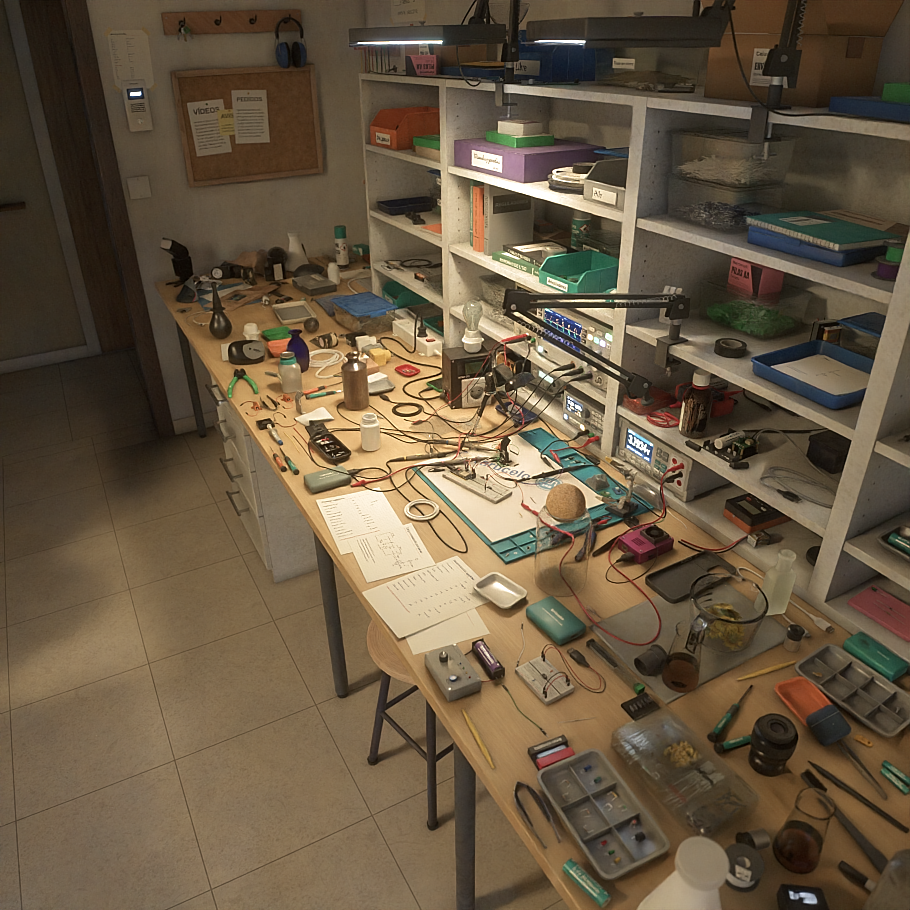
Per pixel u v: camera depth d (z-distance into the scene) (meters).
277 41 2.984
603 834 0.944
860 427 1.145
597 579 1.398
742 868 0.874
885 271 1.102
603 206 1.570
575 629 1.253
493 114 2.080
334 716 2.053
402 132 2.357
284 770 1.899
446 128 2.032
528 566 1.435
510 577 1.407
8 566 2.648
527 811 0.979
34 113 3.729
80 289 4.220
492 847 1.708
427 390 2.133
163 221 3.082
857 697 1.131
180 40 2.813
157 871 1.657
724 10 1.071
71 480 3.168
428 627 1.292
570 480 1.691
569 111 2.083
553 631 1.251
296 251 3.197
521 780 1.022
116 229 2.998
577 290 1.733
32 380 4.119
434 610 1.328
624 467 1.714
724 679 1.175
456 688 1.137
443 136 2.054
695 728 1.092
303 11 2.980
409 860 1.683
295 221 3.357
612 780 1.013
